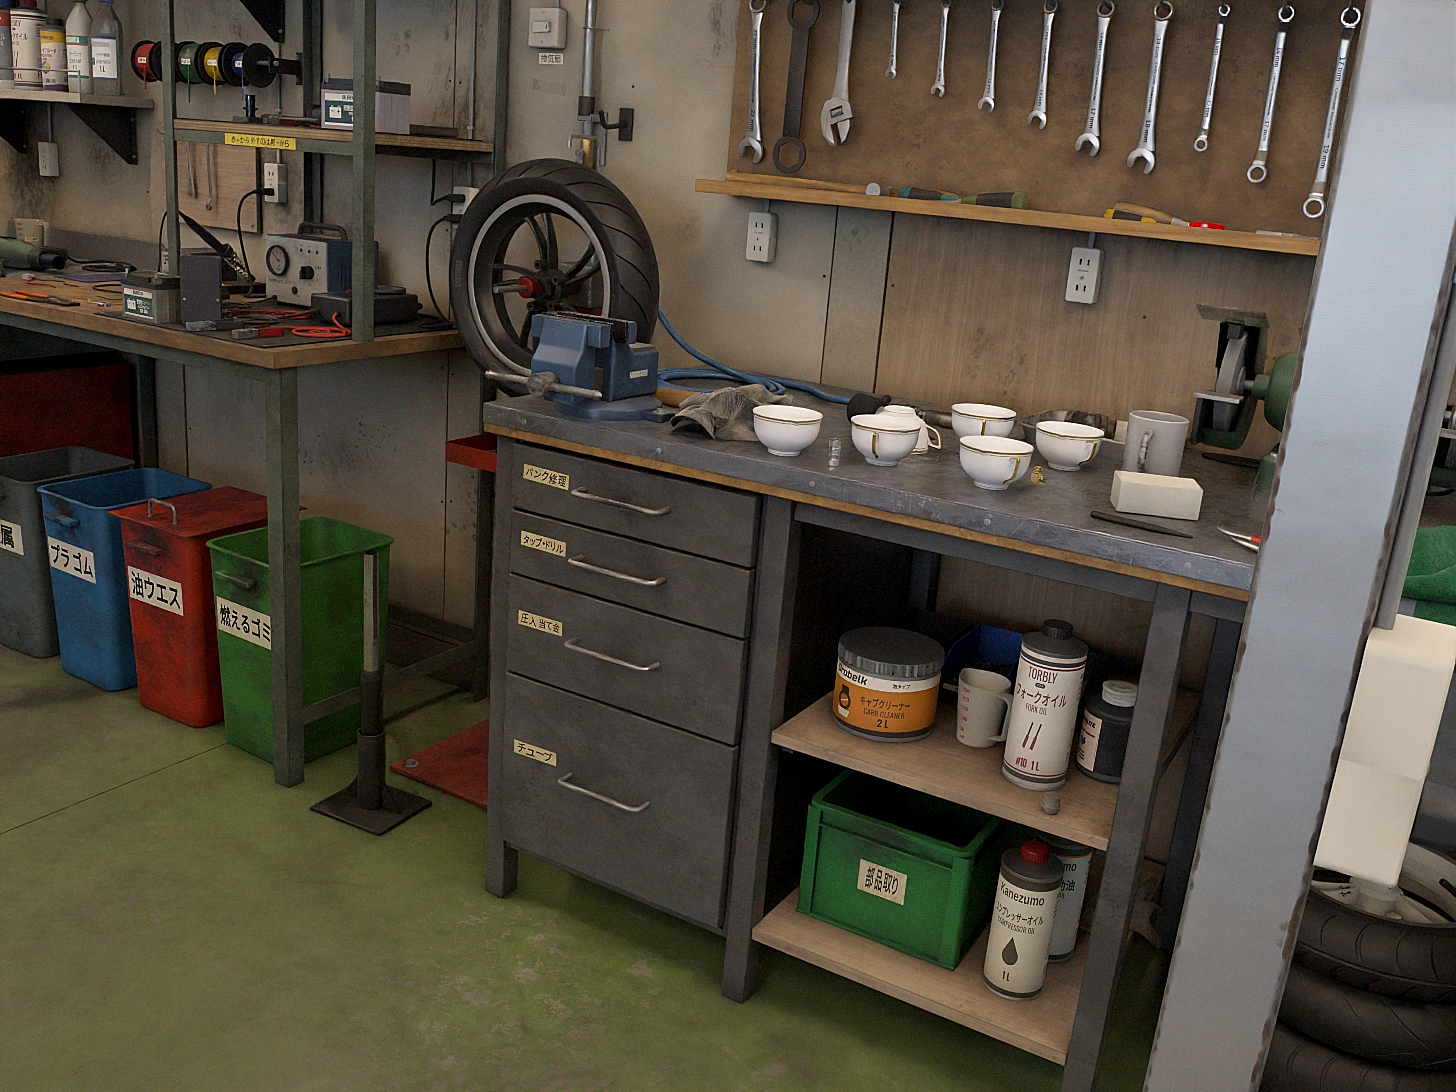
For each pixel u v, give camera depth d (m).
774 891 2.058
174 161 2.576
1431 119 0.382
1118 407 2.082
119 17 3.128
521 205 2.305
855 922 1.922
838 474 1.657
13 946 1.921
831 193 2.106
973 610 2.288
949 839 2.171
